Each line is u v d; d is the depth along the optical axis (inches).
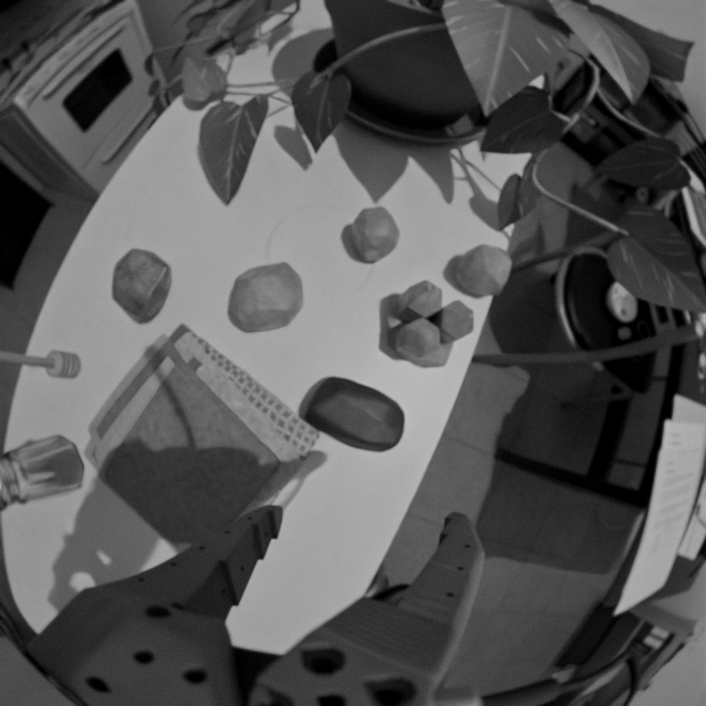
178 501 7.54
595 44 2.82
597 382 48.07
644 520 16.05
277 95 9.60
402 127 9.75
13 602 32.17
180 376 7.78
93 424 8.06
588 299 28.76
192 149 9.17
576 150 52.29
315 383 9.01
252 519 3.65
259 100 7.26
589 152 47.95
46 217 41.00
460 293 9.61
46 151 24.97
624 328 28.12
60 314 8.36
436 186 9.83
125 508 8.18
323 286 9.23
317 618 8.47
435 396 9.30
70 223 41.51
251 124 7.51
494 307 46.93
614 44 2.41
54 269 40.78
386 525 8.90
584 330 28.54
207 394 7.90
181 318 8.78
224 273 8.99
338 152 9.61
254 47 9.74
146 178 8.95
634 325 29.32
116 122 32.30
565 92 49.56
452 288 9.59
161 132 9.11
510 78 4.33
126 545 8.07
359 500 8.88
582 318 28.56
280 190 9.32
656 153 4.47
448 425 44.93
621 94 31.96
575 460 46.65
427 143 9.59
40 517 7.71
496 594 43.78
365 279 9.35
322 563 8.64
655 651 21.07
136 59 26.41
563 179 50.85
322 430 8.24
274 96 9.59
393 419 8.10
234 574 2.89
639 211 5.44
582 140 47.28
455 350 9.46
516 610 43.87
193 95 8.56
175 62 35.02
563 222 49.81
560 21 3.20
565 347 47.79
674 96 17.96
